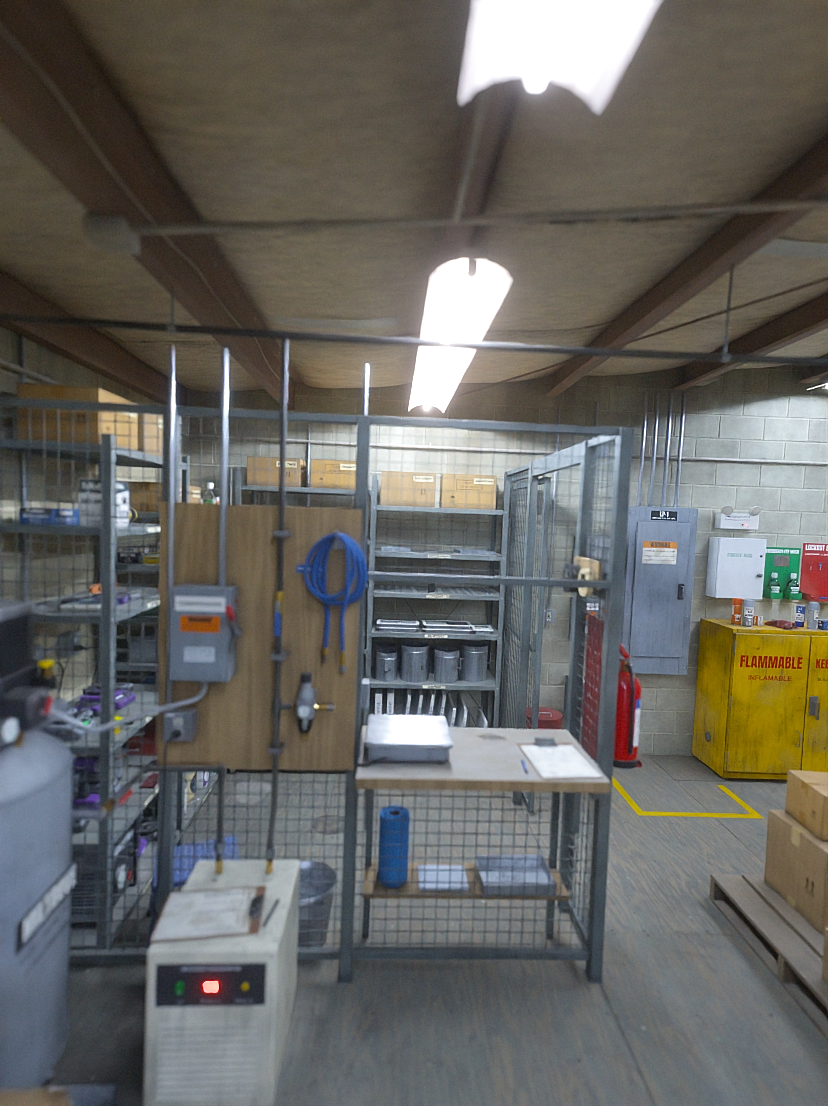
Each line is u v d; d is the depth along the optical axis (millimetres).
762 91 1412
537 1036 2094
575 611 2651
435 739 2141
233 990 1754
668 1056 2046
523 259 2297
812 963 2339
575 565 2534
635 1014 2207
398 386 4357
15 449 2123
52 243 1995
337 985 2277
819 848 2522
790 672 4157
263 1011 1765
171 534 2095
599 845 2309
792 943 2443
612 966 2432
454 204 1583
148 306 2577
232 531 2137
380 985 2284
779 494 4560
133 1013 2131
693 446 4498
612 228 2086
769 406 4505
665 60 1308
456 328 2379
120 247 1608
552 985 2320
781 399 4506
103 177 1473
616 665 2261
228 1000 1755
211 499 3610
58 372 2674
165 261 1867
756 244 1956
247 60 1245
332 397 4343
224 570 2111
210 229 1595
